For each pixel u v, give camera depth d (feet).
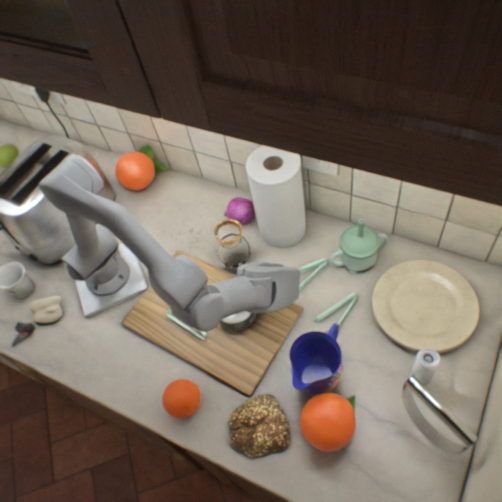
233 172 4.079
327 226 3.900
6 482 6.100
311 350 3.254
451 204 3.246
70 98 4.259
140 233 2.447
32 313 3.836
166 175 4.434
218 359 3.369
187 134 3.920
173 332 3.525
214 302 2.702
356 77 1.419
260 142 1.840
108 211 2.372
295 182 3.305
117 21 1.664
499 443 2.365
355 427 2.876
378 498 2.839
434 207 3.326
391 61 1.326
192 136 3.911
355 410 3.118
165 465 5.953
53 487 5.993
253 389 3.229
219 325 3.505
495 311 3.341
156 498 5.770
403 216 3.546
